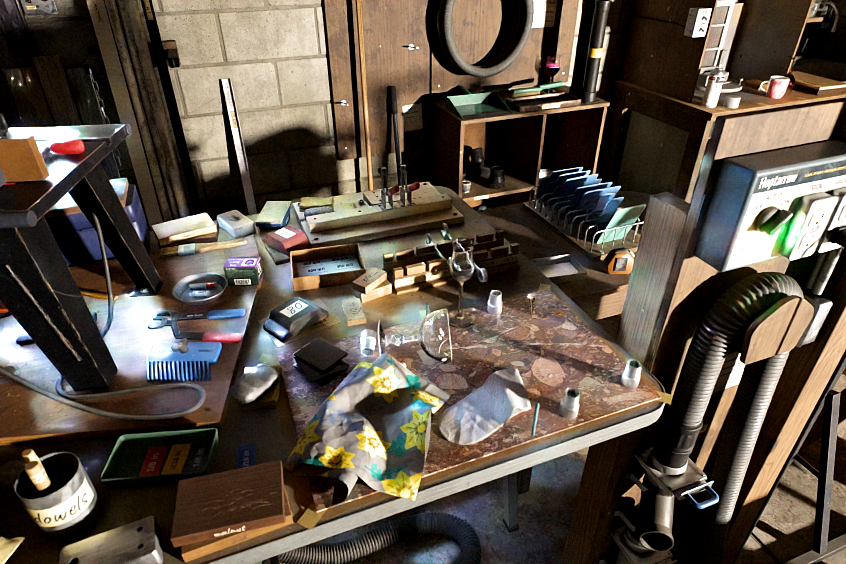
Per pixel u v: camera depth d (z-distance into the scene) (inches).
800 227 33.23
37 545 28.35
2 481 30.51
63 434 33.73
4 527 29.22
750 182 30.80
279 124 99.79
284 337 41.66
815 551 63.83
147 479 30.71
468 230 57.25
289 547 29.07
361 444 32.21
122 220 42.39
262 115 97.91
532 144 108.21
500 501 70.99
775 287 36.56
